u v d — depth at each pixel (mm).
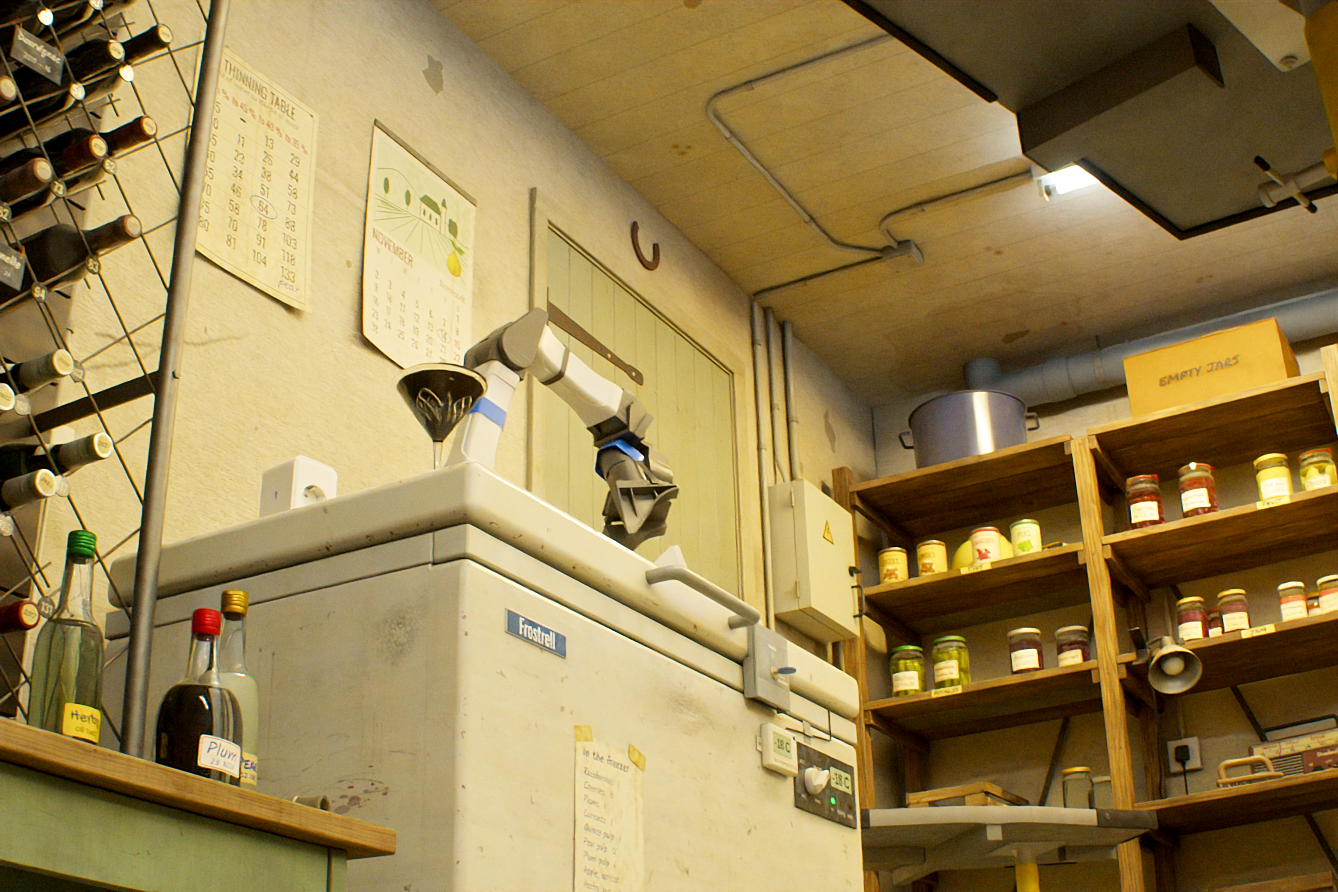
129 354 2268
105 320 2239
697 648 2123
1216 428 4066
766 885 2143
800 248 4120
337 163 2822
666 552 2239
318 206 2746
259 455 2472
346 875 1491
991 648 4505
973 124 3633
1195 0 856
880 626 4634
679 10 3258
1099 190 3884
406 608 1730
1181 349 4099
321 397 2640
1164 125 966
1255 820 3890
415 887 1595
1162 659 3634
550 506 1865
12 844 1166
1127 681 3855
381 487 1807
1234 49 896
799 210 3925
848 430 4760
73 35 2116
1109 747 3773
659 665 2023
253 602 1853
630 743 1917
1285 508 3779
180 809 1338
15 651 1904
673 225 4004
